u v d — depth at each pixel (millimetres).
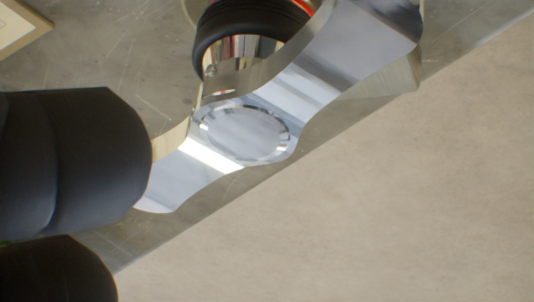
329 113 543
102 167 126
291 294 2192
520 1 476
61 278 139
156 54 525
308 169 1892
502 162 1825
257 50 350
